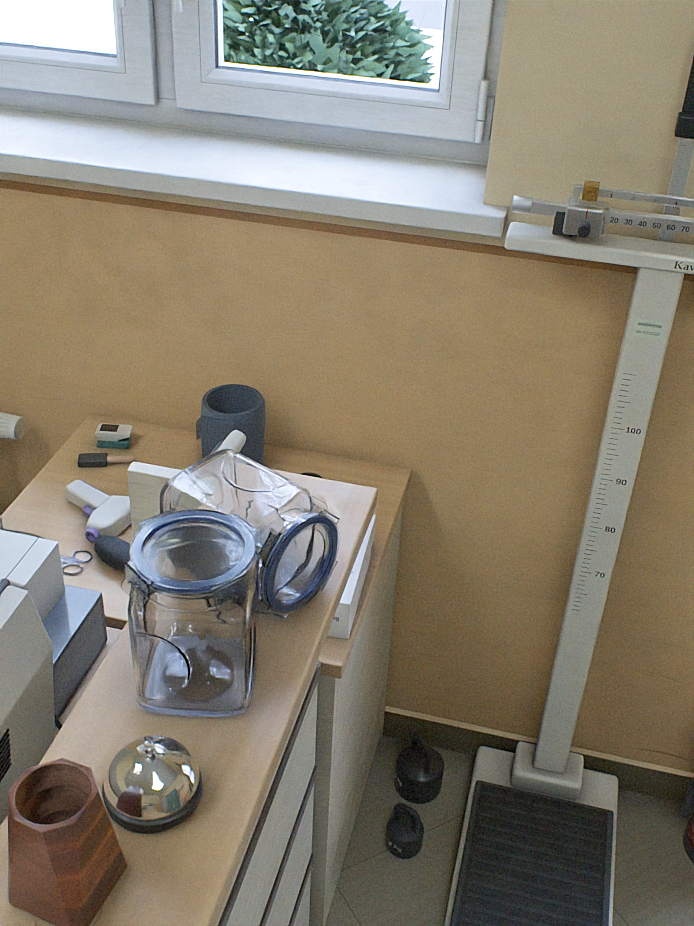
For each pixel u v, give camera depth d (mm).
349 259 1751
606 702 2144
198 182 1693
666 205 1522
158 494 1359
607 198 1591
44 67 1883
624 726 2168
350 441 1951
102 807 782
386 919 1984
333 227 1727
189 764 886
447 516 1989
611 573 1833
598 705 2154
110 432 1923
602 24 1462
